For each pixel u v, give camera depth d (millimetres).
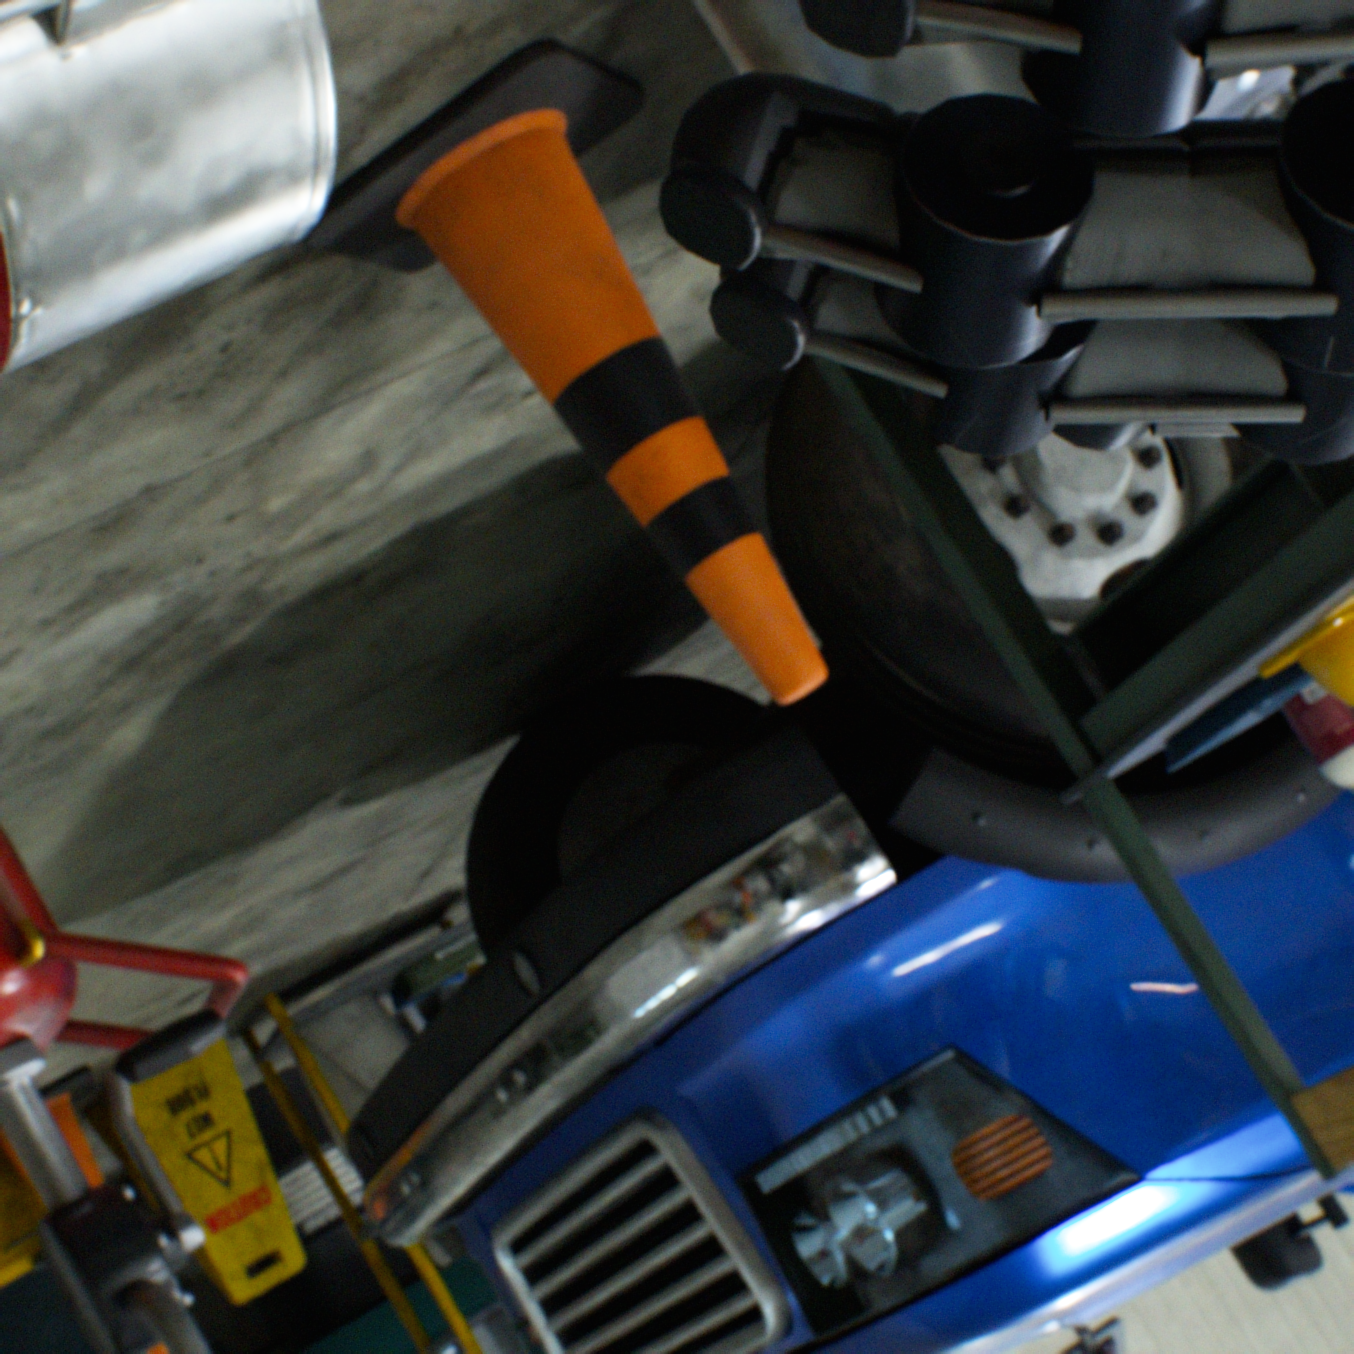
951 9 221
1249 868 4507
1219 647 3261
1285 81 1690
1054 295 236
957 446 264
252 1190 7741
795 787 4363
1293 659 3329
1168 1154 4333
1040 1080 4341
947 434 264
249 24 233
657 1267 4952
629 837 4356
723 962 4291
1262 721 4895
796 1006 4355
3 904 2516
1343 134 238
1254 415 261
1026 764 4590
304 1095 9378
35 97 226
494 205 3229
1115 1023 4388
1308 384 259
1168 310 237
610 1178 5142
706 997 4357
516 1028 4740
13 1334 8707
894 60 1690
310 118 241
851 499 4467
